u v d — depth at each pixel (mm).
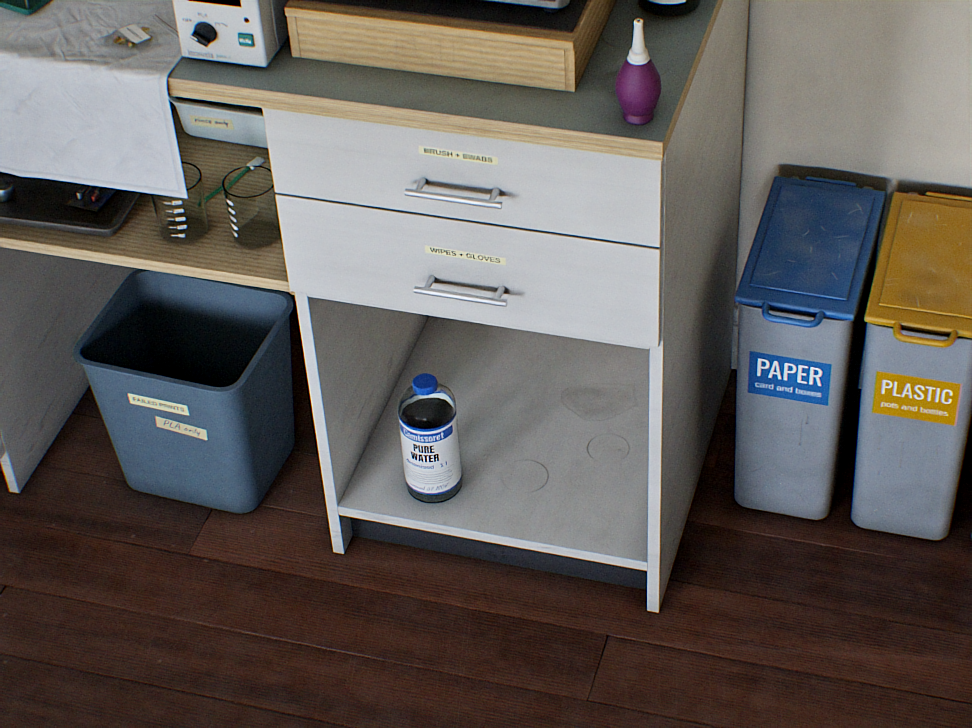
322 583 3024
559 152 2401
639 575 2969
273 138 2514
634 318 2547
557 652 2903
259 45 2444
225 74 2468
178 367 3257
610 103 2386
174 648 2940
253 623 2969
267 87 2442
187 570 3055
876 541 3043
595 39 2472
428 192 2461
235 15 2424
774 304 2797
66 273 3236
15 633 2975
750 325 2840
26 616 2999
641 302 2526
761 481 3052
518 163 2430
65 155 2596
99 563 3074
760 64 2949
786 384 2897
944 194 2968
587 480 3016
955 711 2794
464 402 3158
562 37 2363
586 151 2389
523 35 2370
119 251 2757
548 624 2944
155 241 2771
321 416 2869
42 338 3190
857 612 2938
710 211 2817
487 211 2496
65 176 2621
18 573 3065
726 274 3094
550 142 2367
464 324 3301
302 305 2728
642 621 2942
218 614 2985
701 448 3132
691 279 2743
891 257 2856
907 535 3045
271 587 3022
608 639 2919
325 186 2544
